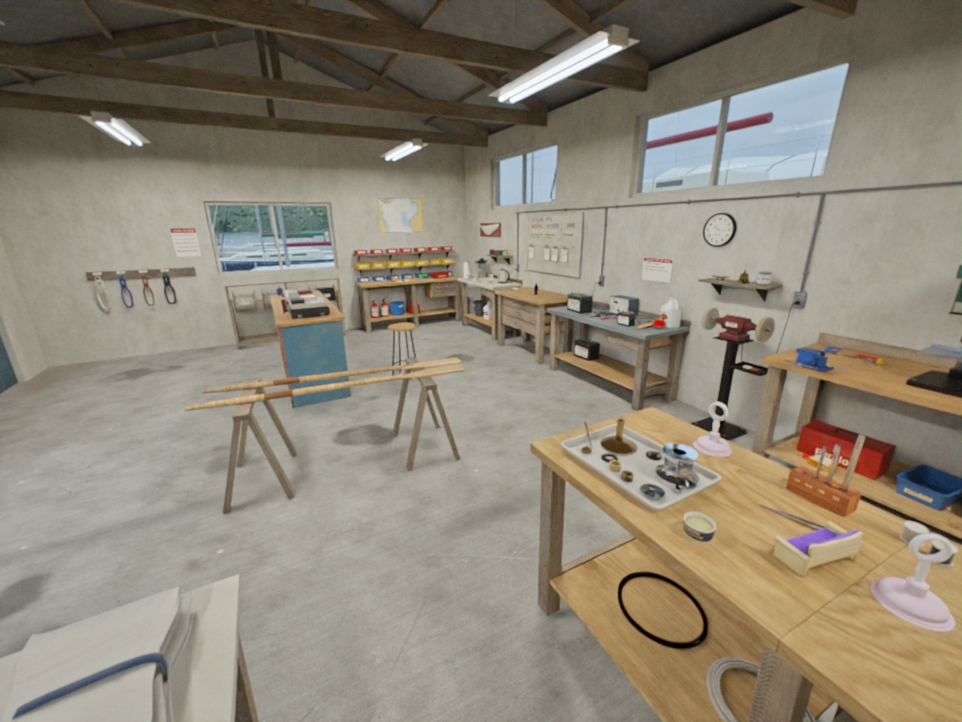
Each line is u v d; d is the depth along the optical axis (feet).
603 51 8.002
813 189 10.041
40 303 18.535
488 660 5.965
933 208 8.394
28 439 12.622
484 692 5.571
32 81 16.625
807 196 10.164
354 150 22.563
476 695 5.539
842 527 4.270
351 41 9.534
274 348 21.360
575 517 8.755
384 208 24.034
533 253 20.292
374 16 14.242
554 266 19.092
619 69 12.930
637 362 13.165
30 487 10.282
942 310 8.491
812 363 8.431
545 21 12.837
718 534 4.187
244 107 19.964
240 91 13.102
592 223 16.623
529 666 5.877
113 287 19.486
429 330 24.346
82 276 18.913
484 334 23.225
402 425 12.894
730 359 11.499
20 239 17.764
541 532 6.329
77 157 17.890
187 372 18.075
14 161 17.136
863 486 8.489
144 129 18.592
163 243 19.888
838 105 9.585
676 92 12.713
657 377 14.421
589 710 5.356
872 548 4.005
